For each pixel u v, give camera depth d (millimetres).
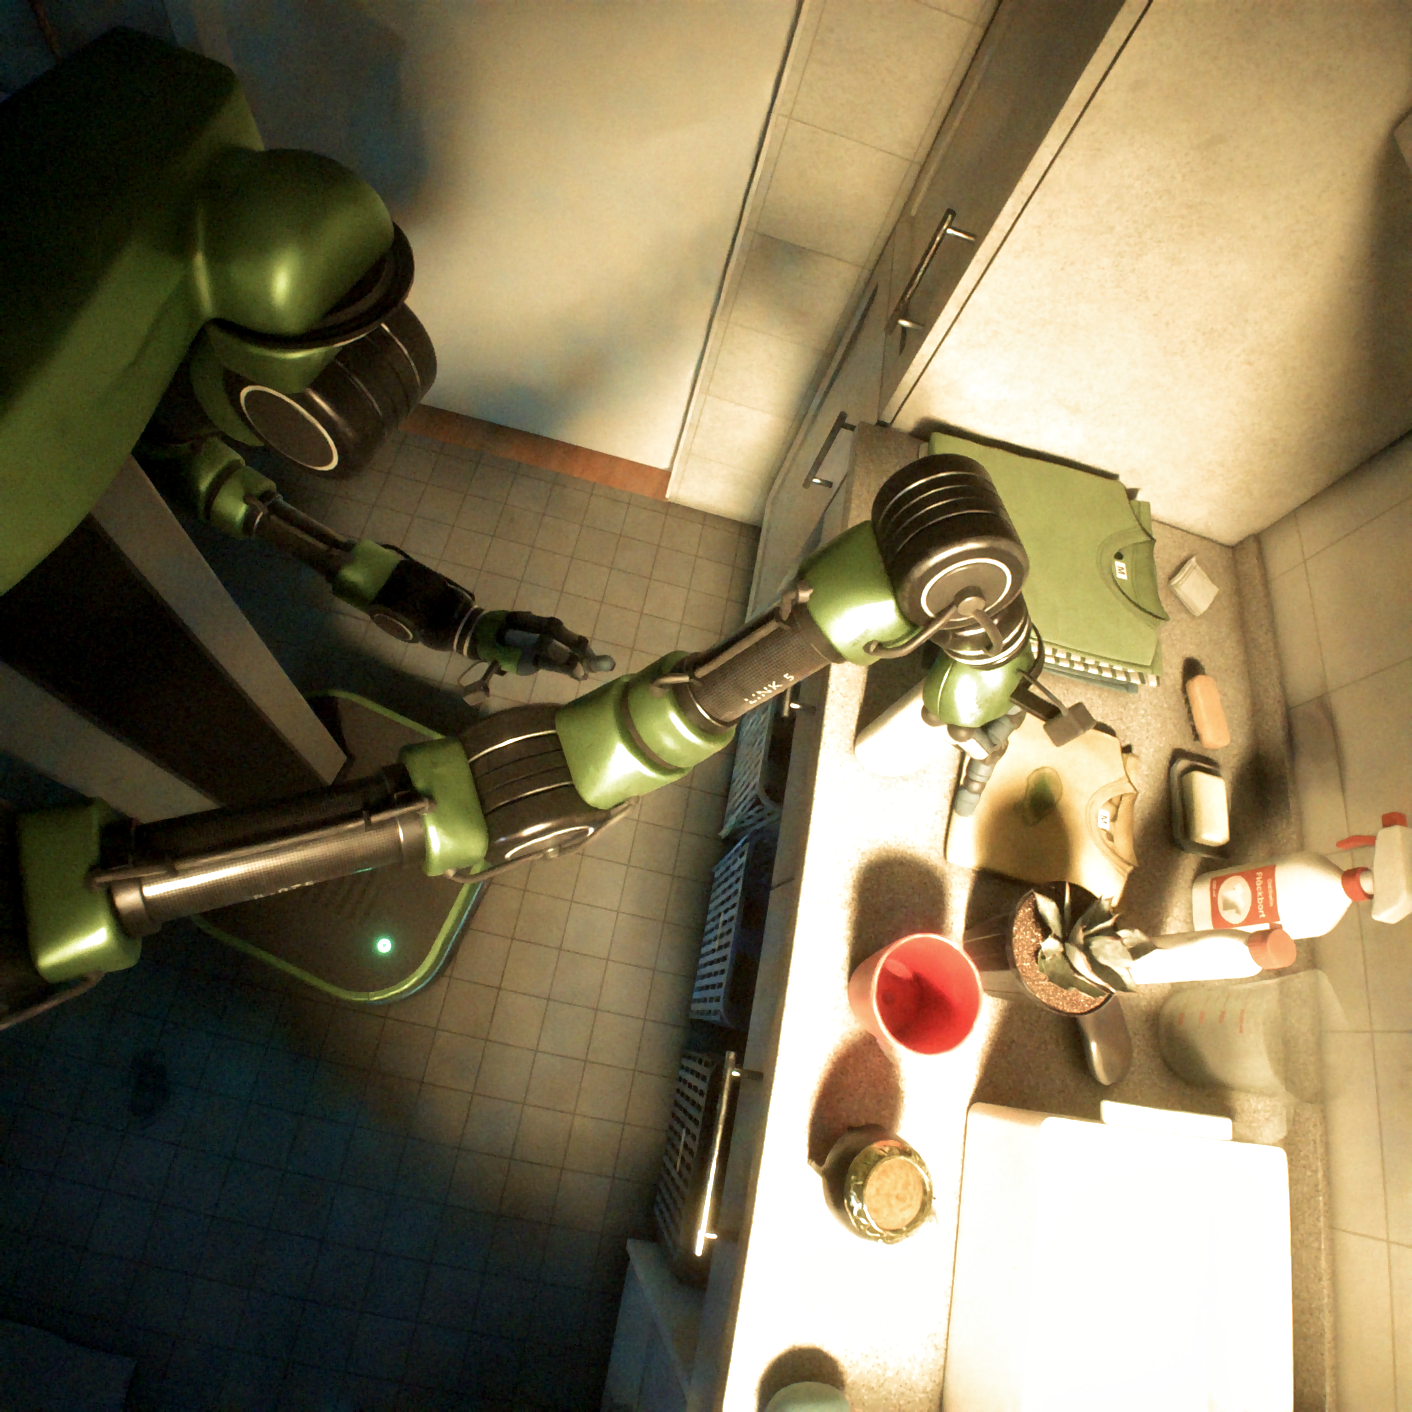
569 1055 1477
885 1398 614
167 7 1057
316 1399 1186
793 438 1702
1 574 345
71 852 405
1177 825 868
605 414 1862
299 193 407
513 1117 1416
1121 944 612
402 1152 1356
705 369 1567
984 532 377
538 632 818
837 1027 724
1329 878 693
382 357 528
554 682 1751
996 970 695
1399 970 717
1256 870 775
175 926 1410
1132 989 633
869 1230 567
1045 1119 609
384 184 1380
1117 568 931
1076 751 871
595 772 524
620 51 1107
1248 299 748
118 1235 1211
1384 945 740
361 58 1169
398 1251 1296
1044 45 726
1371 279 694
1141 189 676
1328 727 874
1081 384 896
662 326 1588
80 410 352
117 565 610
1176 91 595
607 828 544
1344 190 629
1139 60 582
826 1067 709
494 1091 1426
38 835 405
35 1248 1175
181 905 440
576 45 1109
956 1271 655
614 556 1901
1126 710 932
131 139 379
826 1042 717
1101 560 923
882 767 806
